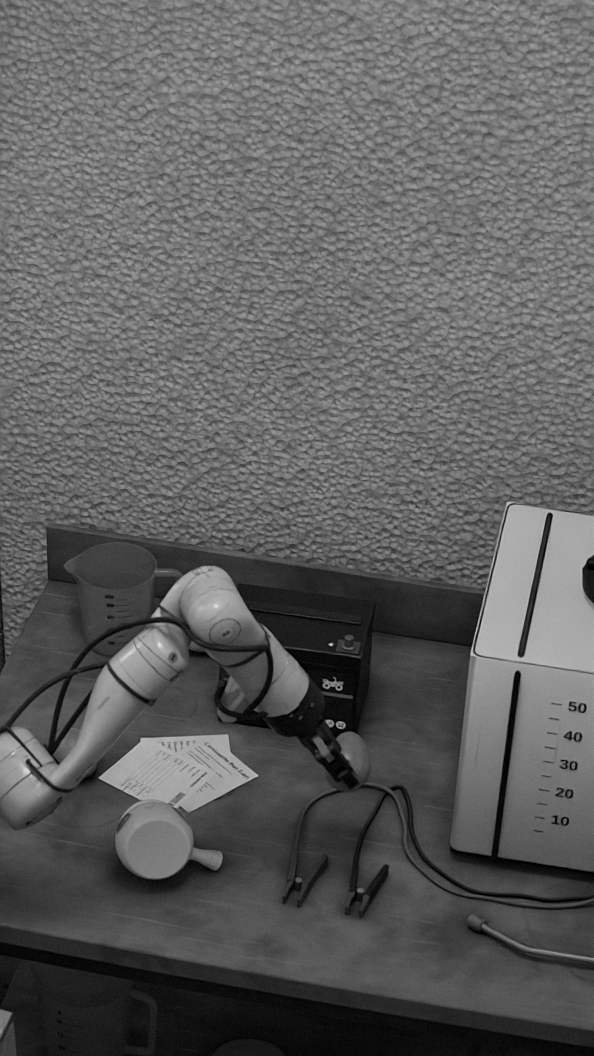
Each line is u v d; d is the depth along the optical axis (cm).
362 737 303.6
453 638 321.0
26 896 275.3
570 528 286.9
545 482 311.2
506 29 274.6
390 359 305.3
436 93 281.6
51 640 318.6
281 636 297.4
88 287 308.8
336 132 287.6
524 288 294.8
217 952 268.8
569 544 284.0
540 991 265.2
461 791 276.4
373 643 321.1
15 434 325.6
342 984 265.1
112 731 255.5
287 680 260.8
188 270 303.9
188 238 301.1
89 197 300.6
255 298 304.3
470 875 281.8
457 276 295.9
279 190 294.1
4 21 288.2
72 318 312.2
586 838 276.5
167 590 326.9
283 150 290.7
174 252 302.8
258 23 281.1
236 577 322.9
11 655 315.3
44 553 337.0
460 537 319.5
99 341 313.4
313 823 288.9
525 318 297.3
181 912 274.2
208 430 318.1
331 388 309.9
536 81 277.7
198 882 278.8
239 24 281.7
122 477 325.9
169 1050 313.0
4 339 316.6
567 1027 260.8
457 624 319.4
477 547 319.9
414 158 287.4
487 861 284.0
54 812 288.4
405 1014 265.1
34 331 314.7
